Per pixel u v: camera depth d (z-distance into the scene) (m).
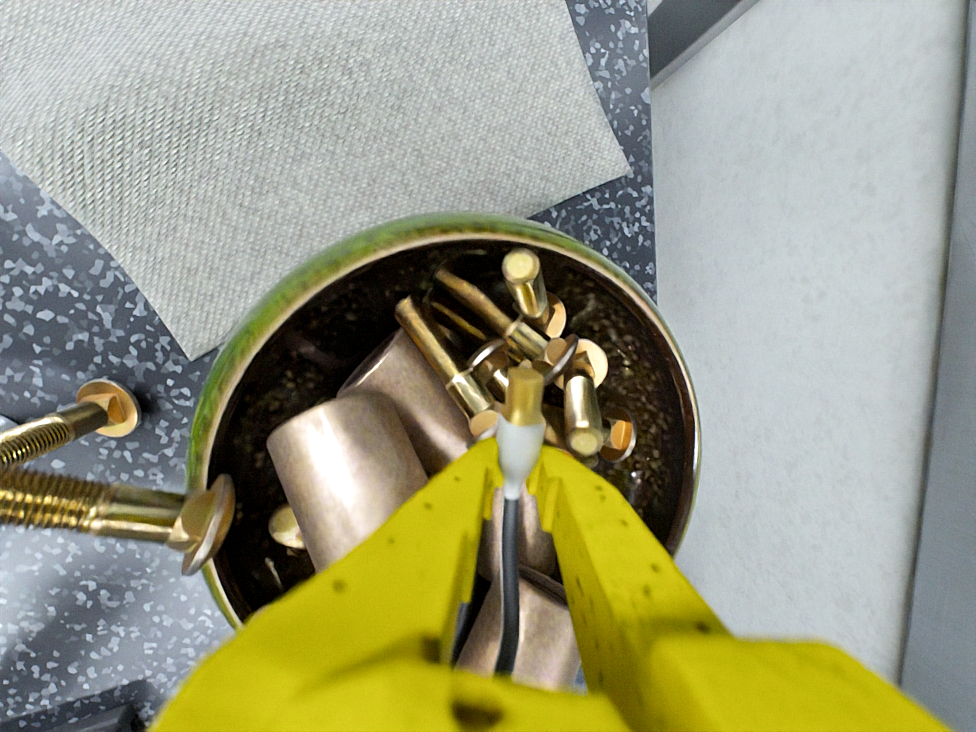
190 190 0.140
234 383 0.098
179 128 0.130
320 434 0.090
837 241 0.214
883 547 0.214
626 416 0.154
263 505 0.141
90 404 0.134
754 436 0.285
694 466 0.140
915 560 0.201
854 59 0.194
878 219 0.195
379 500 0.089
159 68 0.122
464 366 0.123
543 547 0.146
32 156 0.118
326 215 0.155
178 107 0.127
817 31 0.207
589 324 0.163
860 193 0.201
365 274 0.135
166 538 0.083
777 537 0.279
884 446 0.207
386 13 0.141
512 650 0.083
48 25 0.125
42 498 0.071
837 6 0.197
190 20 0.128
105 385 0.139
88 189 0.128
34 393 0.141
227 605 0.106
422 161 0.161
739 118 0.258
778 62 0.229
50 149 0.118
